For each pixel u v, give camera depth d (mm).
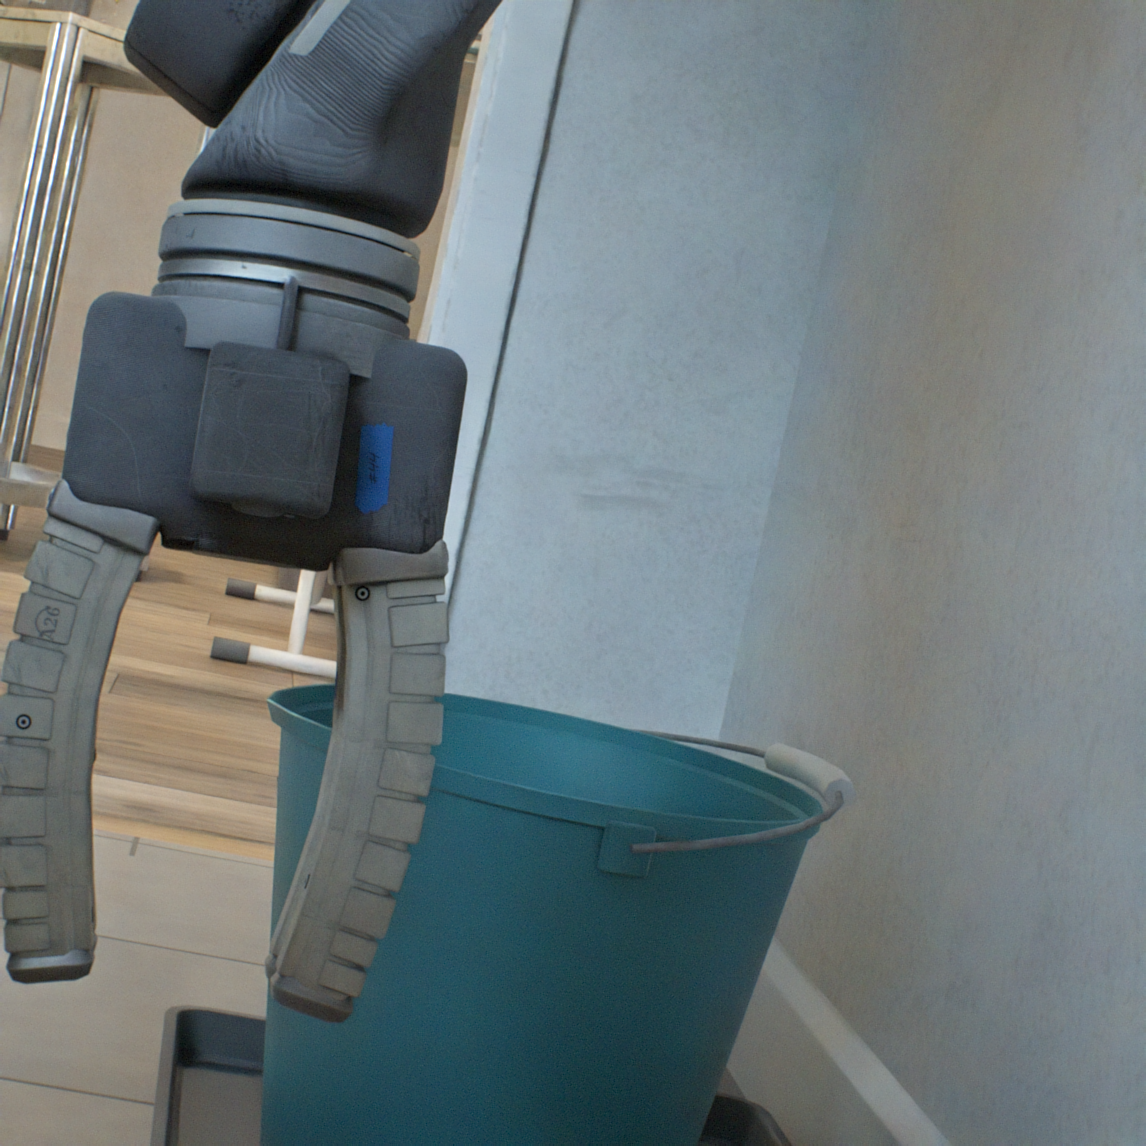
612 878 1047
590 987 1058
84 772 531
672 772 1286
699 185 1833
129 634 3120
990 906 1177
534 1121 1069
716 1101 1399
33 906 527
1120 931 1009
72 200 3903
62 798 529
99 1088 1264
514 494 1840
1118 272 1173
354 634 542
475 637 1848
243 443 512
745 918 1098
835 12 1832
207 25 528
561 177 1819
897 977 1303
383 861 541
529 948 1050
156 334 529
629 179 1826
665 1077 1095
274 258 531
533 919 1047
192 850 1899
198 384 531
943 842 1270
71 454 528
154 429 529
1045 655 1170
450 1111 1068
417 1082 1070
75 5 3554
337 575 553
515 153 1797
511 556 1845
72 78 3419
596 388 1840
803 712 1627
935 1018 1225
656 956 1067
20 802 527
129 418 528
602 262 1830
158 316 529
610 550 1854
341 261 534
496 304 1807
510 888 1045
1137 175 1172
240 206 532
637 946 1060
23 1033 1330
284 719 1113
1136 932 991
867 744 1454
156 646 3060
